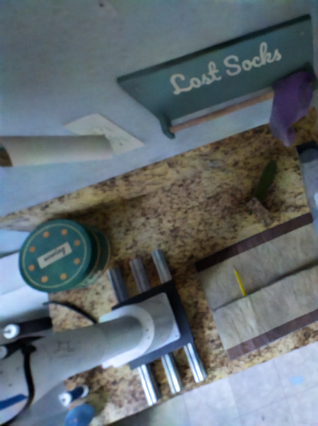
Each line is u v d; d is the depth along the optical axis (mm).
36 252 610
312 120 646
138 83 385
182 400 1458
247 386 1463
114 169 578
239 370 620
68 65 338
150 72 376
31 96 359
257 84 472
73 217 678
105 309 649
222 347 629
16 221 602
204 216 683
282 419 1432
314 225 610
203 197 692
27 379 335
